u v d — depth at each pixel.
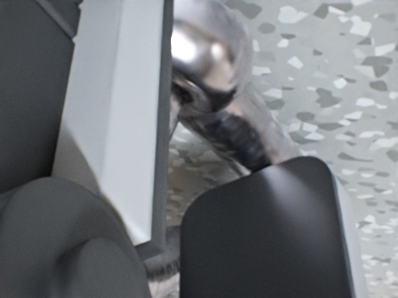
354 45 0.085
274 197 0.091
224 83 0.071
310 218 0.086
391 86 0.092
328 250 0.082
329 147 0.110
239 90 0.075
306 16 0.082
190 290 0.089
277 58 0.090
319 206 0.086
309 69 0.091
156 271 0.096
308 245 0.084
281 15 0.082
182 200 0.140
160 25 0.056
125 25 0.050
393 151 0.108
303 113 0.102
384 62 0.087
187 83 0.070
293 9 0.081
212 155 0.119
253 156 0.093
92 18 0.052
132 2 0.053
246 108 0.086
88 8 0.054
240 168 0.096
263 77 0.095
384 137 0.105
